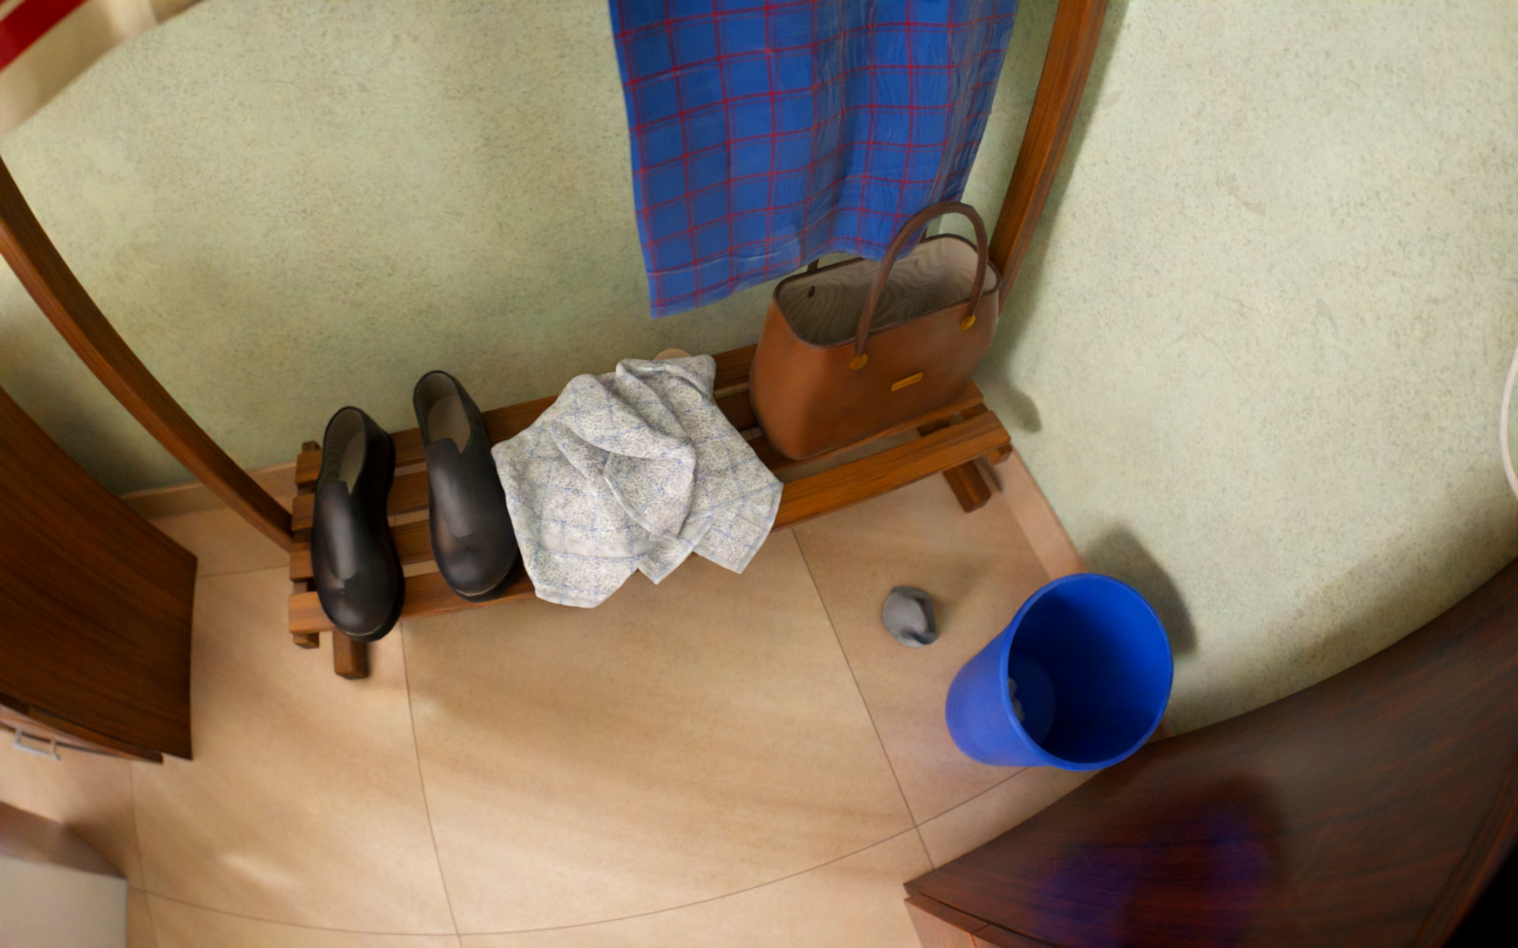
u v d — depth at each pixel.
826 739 0.649
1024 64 0.636
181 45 0.419
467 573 0.562
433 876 0.508
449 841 0.548
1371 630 0.245
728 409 0.763
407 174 0.610
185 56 0.428
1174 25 0.411
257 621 0.743
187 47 0.423
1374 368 0.274
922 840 0.534
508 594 0.604
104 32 0.165
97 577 0.538
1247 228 0.395
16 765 0.398
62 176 0.432
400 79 0.535
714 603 0.793
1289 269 0.356
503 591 0.591
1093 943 0.170
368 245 0.653
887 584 0.793
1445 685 0.099
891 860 0.521
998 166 0.744
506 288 0.761
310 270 0.647
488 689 0.706
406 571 0.825
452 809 0.581
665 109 0.404
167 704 0.568
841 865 0.525
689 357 0.725
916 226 0.499
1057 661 0.642
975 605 0.755
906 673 0.700
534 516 0.631
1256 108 0.353
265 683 0.673
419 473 0.709
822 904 0.489
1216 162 0.414
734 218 0.492
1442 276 0.198
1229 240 0.419
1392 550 0.240
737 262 0.526
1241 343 0.423
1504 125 0.114
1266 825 0.161
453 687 0.705
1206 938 0.102
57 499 0.506
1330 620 0.299
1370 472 0.276
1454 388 0.190
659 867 0.538
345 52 0.496
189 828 0.470
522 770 0.628
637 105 0.391
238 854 0.466
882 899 0.484
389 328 0.747
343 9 0.467
